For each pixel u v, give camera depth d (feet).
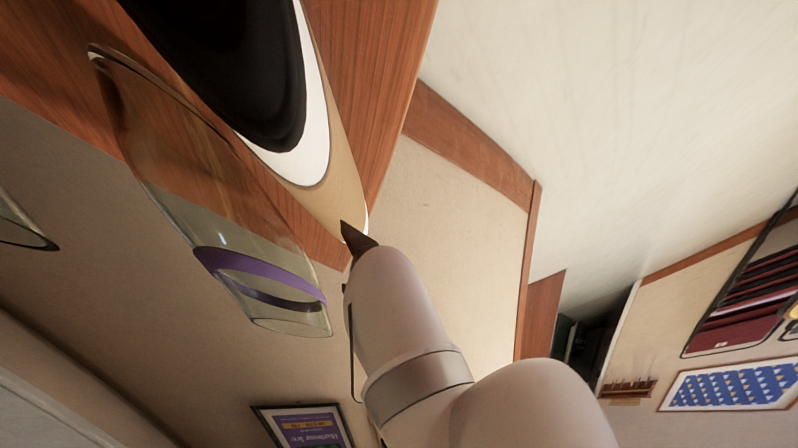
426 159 3.112
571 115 3.456
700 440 9.835
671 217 6.112
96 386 3.603
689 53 3.414
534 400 0.173
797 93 4.456
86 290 3.192
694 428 9.802
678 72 3.521
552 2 2.751
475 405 0.206
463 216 3.483
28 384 2.804
